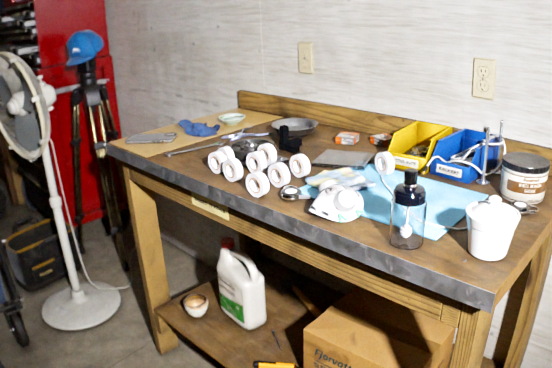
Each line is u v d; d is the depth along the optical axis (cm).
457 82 128.0
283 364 146.1
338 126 161.9
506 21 112.0
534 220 90.7
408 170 81.9
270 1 171.0
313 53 163.6
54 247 236.7
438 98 134.0
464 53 123.8
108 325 207.5
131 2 241.5
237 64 194.0
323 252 101.5
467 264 78.1
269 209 104.7
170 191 142.4
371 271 92.9
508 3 110.1
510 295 131.8
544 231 87.2
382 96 148.2
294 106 174.3
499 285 71.3
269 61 180.3
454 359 82.8
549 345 124.6
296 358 151.1
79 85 256.0
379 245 86.8
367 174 119.0
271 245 113.9
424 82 135.9
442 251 83.0
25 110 177.9
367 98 152.7
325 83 163.7
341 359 128.0
